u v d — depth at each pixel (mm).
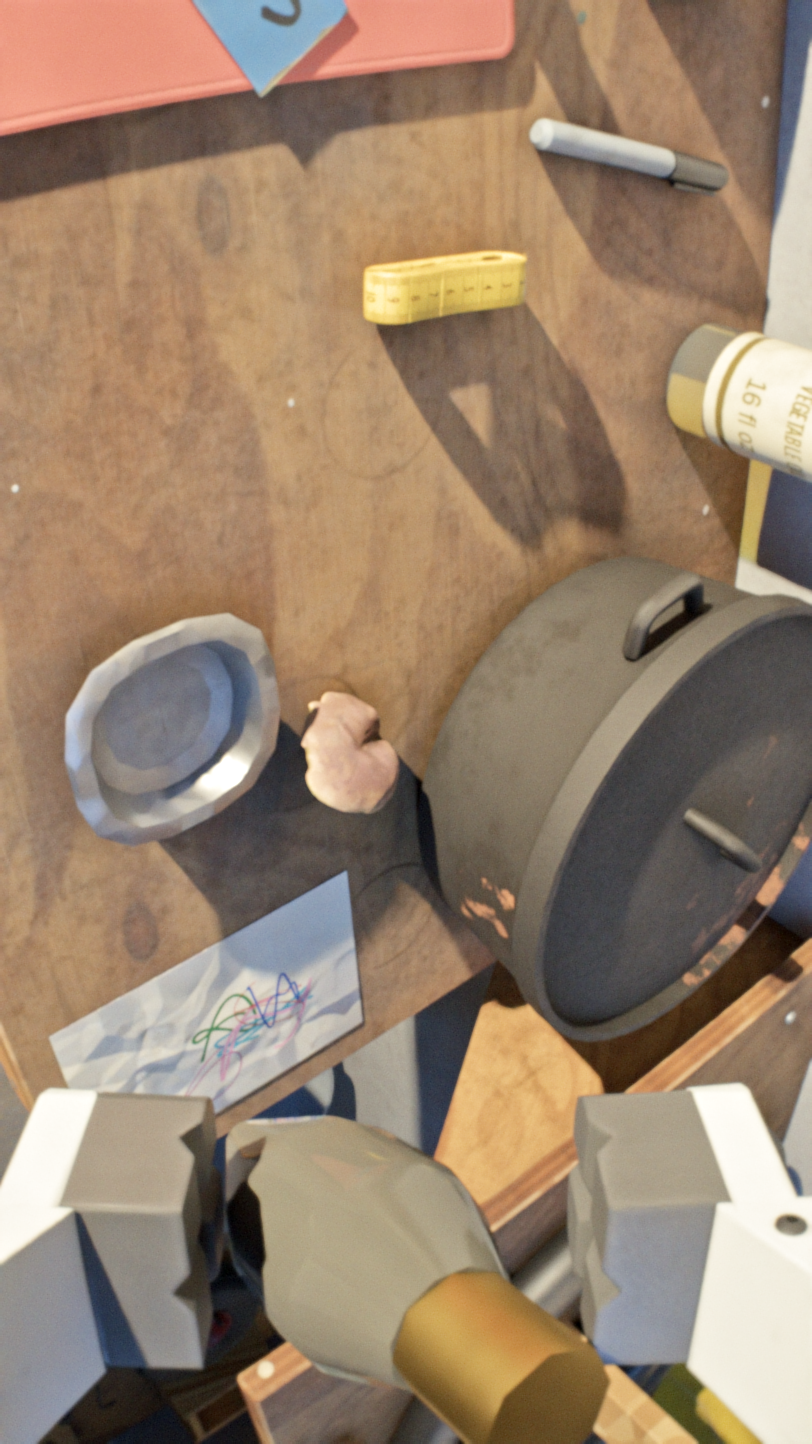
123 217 391
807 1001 800
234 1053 639
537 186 502
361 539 532
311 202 435
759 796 641
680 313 602
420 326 497
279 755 560
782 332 647
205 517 472
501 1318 80
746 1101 95
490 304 486
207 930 582
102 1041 567
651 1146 90
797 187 597
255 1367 566
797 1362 76
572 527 623
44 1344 81
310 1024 671
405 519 544
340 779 534
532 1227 666
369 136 437
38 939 513
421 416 521
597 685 543
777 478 695
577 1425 78
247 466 474
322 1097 1643
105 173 379
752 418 580
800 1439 77
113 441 430
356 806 541
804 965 774
